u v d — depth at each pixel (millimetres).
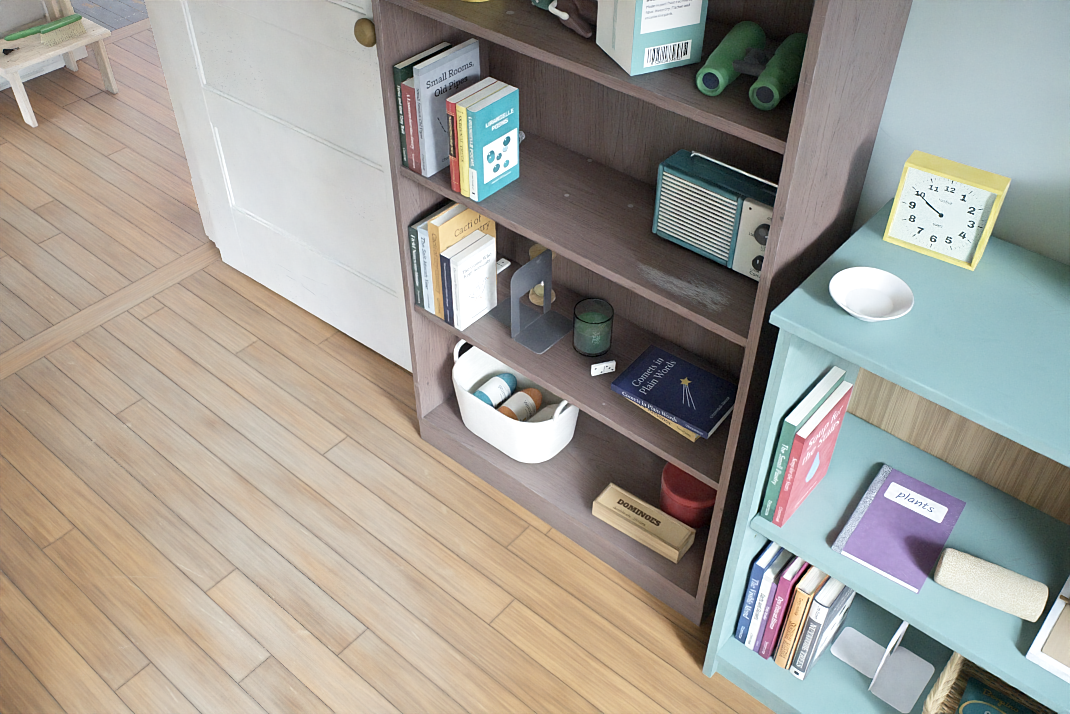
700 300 1576
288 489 2277
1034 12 1282
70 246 2970
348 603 2052
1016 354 1252
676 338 1996
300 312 2743
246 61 2283
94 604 2052
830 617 1722
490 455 2236
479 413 2197
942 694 1748
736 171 1551
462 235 1974
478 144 1706
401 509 2234
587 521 2099
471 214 1966
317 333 2678
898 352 1254
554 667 1945
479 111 1668
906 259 1398
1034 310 1316
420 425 2361
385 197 2204
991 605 1461
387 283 2411
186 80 2476
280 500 2253
